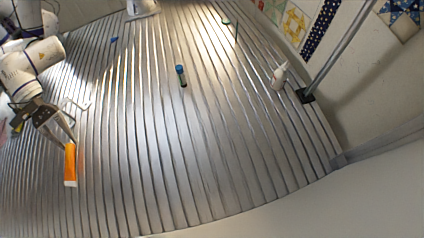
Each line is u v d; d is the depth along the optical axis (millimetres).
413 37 190
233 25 740
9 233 306
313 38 523
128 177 434
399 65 246
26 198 383
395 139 234
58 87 621
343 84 455
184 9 828
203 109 525
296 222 168
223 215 384
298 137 481
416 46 190
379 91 325
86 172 439
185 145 474
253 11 895
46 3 1097
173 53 668
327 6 399
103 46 725
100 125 518
